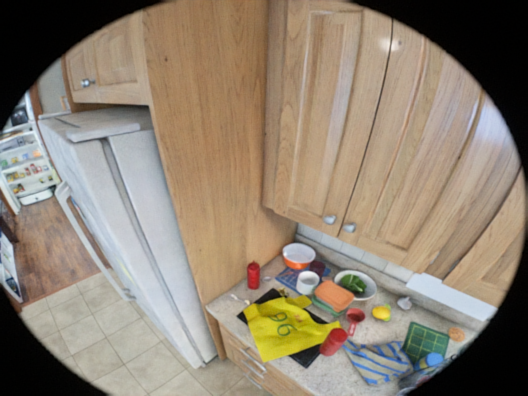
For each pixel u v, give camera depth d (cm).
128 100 55.1
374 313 86.9
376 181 52.7
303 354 75.4
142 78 45.6
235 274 100.0
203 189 64.2
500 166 35.7
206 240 75.4
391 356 70.5
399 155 47.2
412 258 55.0
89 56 61.5
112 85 58.2
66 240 257.2
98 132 42.2
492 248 40.8
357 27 39.0
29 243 248.0
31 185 344.8
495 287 42.8
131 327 164.6
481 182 38.0
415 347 75.1
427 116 39.5
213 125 56.5
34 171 325.5
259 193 84.1
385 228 56.7
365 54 40.7
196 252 74.7
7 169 289.4
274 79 59.3
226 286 99.4
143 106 109.0
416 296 91.8
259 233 98.0
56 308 172.6
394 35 35.1
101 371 129.9
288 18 45.9
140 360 141.6
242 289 102.4
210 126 56.0
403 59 36.8
